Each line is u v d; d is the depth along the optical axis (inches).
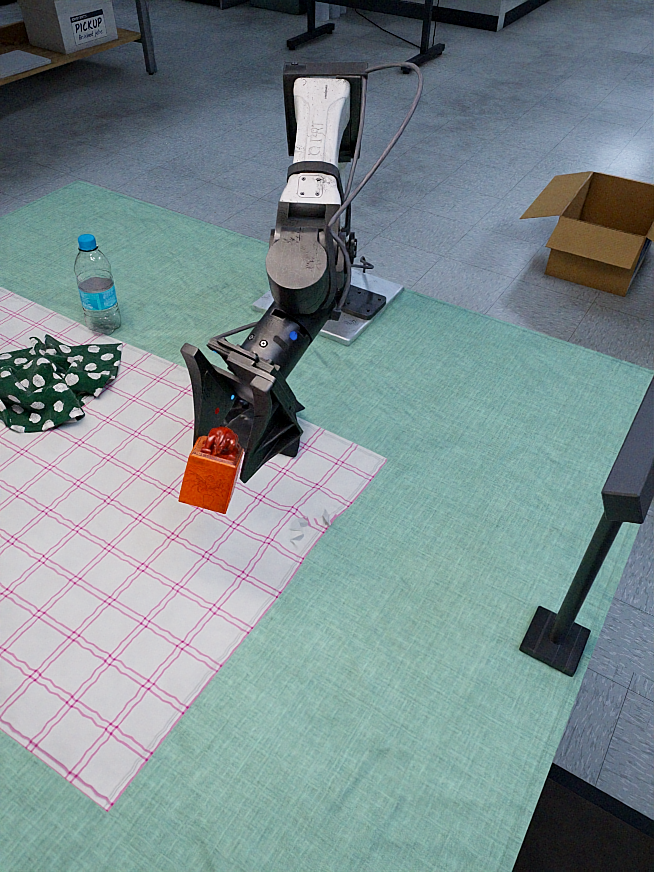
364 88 31.43
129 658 29.35
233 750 26.71
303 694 28.34
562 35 199.75
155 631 30.27
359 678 28.86
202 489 27.40
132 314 47.51
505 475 37.17
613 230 96.94
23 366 41.21
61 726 27.27
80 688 28.39
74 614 30.83
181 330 46.25
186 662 29.25
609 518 19.84
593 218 115.00
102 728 27.23
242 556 33.16
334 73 31.31
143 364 43.56
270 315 27.46
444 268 107.37
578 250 96.36
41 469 37.06
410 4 172.53
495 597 31.73
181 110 154.09
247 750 26.72
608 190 111.12
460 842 24.53
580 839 50.33
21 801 25.33
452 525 34.70
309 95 31.12
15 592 31.61
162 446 38.40
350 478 36.85
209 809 25.21
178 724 27.41
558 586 32.20
